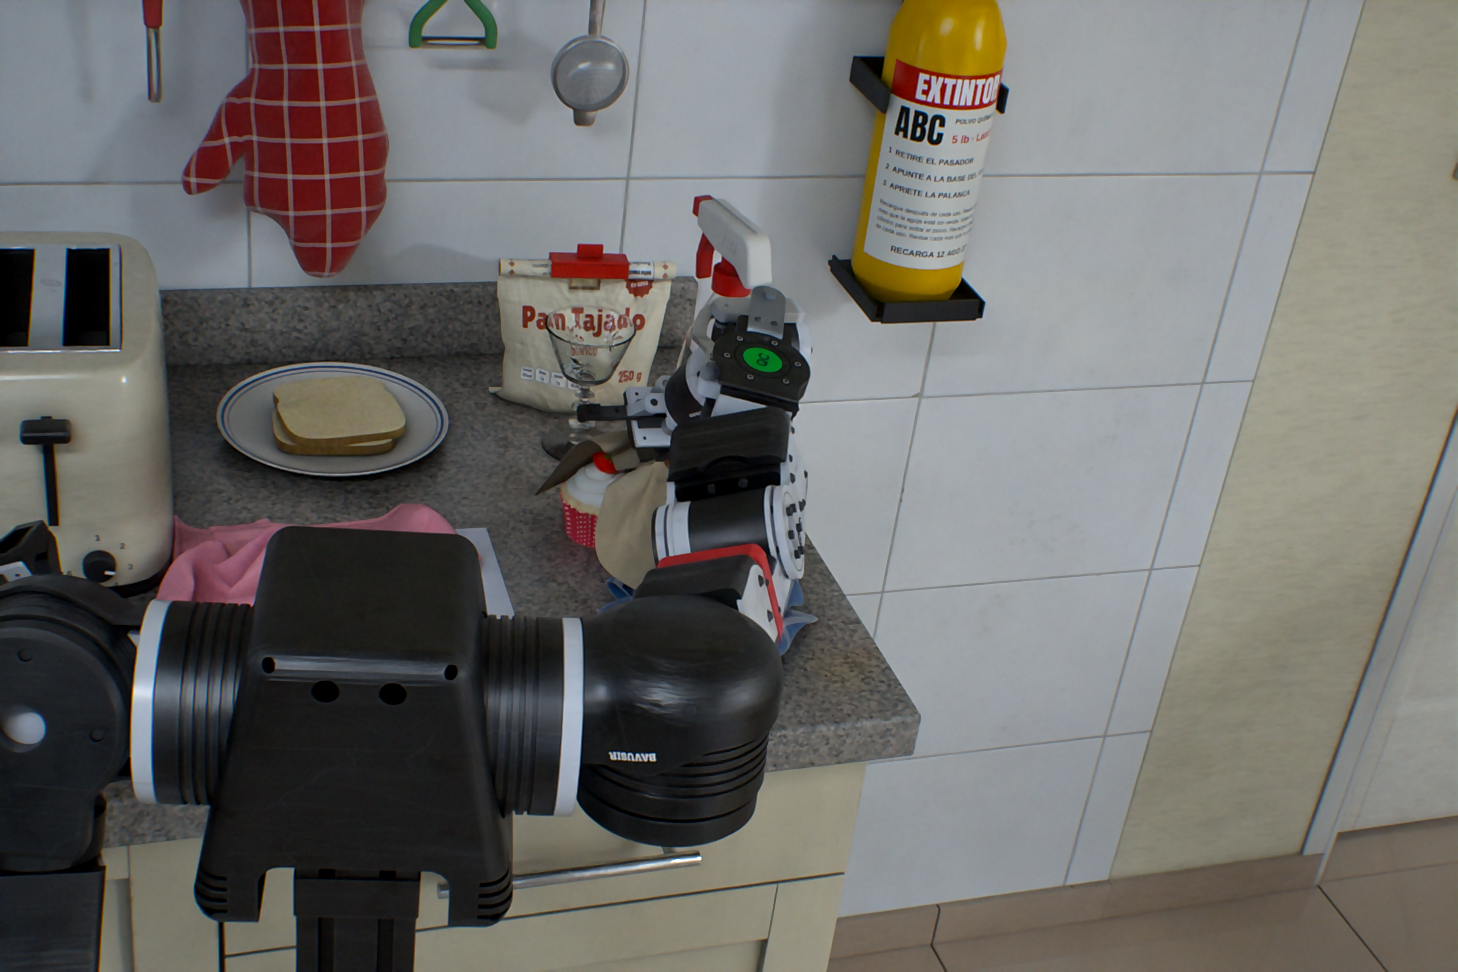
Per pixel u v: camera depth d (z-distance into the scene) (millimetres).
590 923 1534
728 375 1238
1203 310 2152
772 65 1833
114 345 1408
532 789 934
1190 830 2620
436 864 938
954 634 2294
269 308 1783
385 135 1654
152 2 1564
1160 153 2023
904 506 2167
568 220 1852
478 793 919
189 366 1788
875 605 2231
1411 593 2497
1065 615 2335
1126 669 2416
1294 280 2169
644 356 1791
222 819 914
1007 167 1973
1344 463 2344
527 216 1837
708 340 1295
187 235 1743
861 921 2498
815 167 1905
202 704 901
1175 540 2325
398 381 1776
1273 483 2325
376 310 1817
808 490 2113
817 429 2073
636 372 1796
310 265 1665
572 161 1821
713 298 1948
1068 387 2150
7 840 904
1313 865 2730
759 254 1549
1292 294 2179
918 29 1752
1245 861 2691
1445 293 2249
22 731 909
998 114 1937
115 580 1454
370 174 1646
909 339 2048
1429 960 2658
